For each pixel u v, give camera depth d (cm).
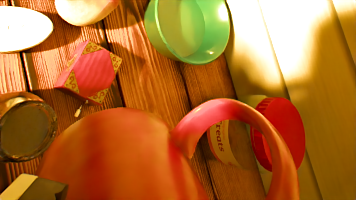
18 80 35.8
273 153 10.9
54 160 13.3
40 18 36.0
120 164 11.5
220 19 53.1
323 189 46.1
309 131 46.4
